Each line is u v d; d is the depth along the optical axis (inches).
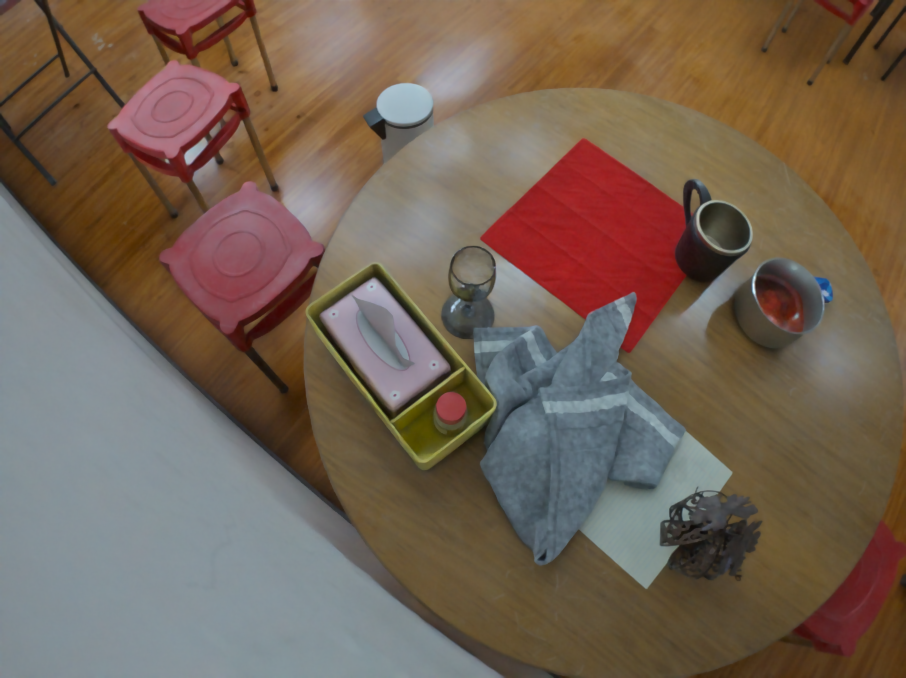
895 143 79.53
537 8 86.68
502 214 35.49
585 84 80.13
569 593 27.39
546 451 28.00
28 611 4.60
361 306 28.61
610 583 27.58
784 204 36.56
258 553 15.26
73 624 5.09
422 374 28.85
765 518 28.75
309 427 60.81
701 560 27.77
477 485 29.39
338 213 70.81
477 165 36.87
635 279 33.95
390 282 31.06
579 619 26.90
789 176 37.54
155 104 54.25
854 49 82.89
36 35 86.26
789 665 51.41
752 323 31.53
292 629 11.16
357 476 29.44
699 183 32.10
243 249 47.81
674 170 37.22
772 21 89.28
